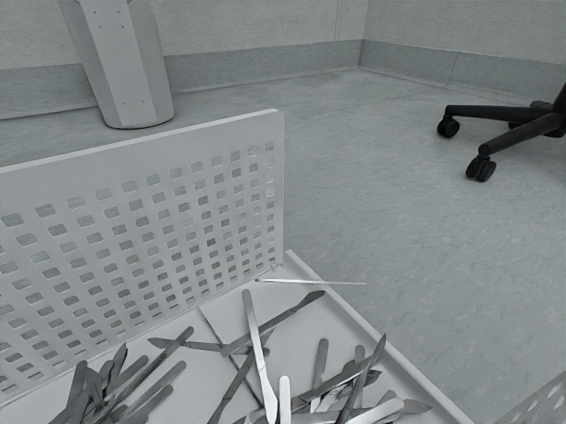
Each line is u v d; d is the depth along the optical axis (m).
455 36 1.277
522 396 0.305
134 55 0.812
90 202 0.243
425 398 0.284
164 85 0.948
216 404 0.294
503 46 1.146
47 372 0.306
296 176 0.685
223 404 0.286
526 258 0.466
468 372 0.324
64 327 0.290
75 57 1.072
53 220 0.233
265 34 1.387
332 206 0.587
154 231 0.293
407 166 0.724
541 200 0.599
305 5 1.413
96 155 0.227
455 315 0.383
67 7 0.748
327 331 0.358
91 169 0.230
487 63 1.205
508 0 1.090
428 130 0.921
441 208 0.579
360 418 0.269
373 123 0.974
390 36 1.537
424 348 0.347
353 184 0.655
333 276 0.440
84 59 0.831
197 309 0.385
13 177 0.204
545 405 0.151
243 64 1.405
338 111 1.078
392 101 1.183
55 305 0.272
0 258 0.226
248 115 0.292
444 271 0.445
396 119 1.006
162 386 0.301
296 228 0.532
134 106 0.888
